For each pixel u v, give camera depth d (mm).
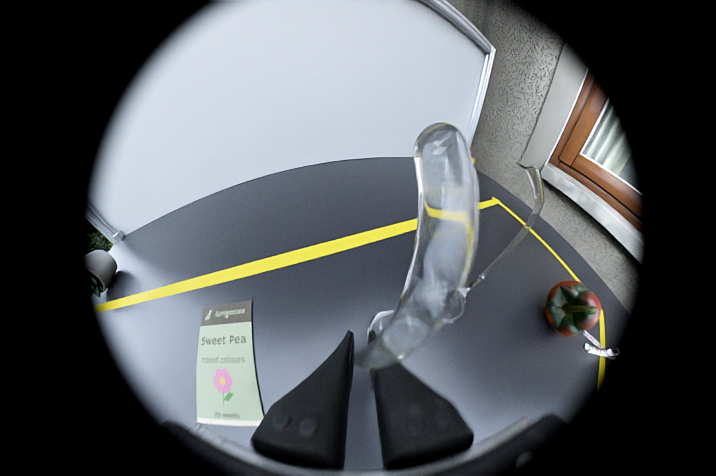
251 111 214
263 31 98
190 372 52
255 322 109
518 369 71
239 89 165
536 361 69
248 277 141
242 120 217
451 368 89
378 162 414
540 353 74
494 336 103
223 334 89
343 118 324
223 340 85
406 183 323
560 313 81
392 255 180
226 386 57
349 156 414
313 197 261
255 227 200
